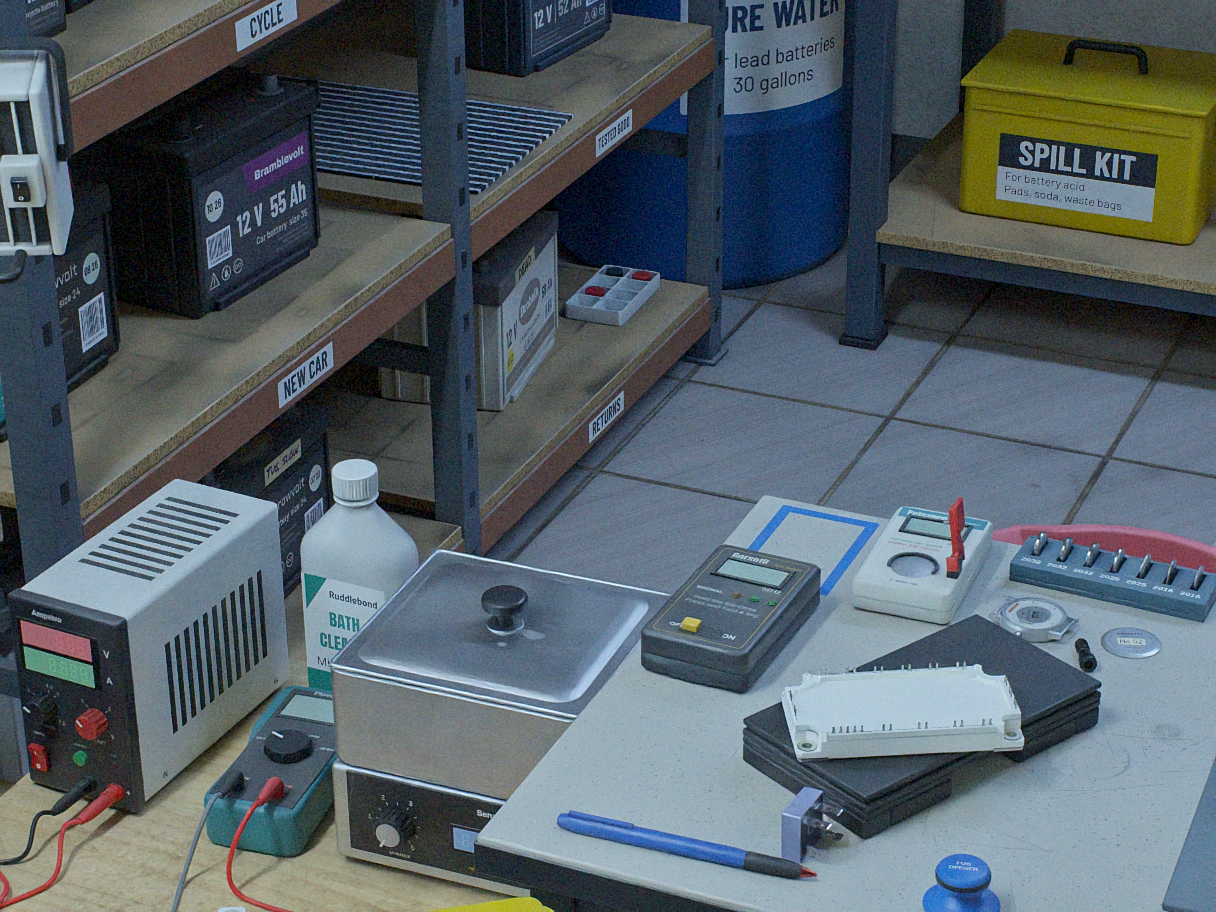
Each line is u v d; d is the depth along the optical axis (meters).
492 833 1.409
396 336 3.397
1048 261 3.695
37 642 1.760
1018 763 1.465
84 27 2.377
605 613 1.720
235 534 1.832
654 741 1.487
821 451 3.575
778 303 4.016
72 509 2.364
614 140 3.346
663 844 1.388
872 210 3.773
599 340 3.608
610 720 1.506
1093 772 1.456
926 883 1.367
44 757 1.798
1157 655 1.565
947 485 3.486
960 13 4.237
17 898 1.707
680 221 3.995
